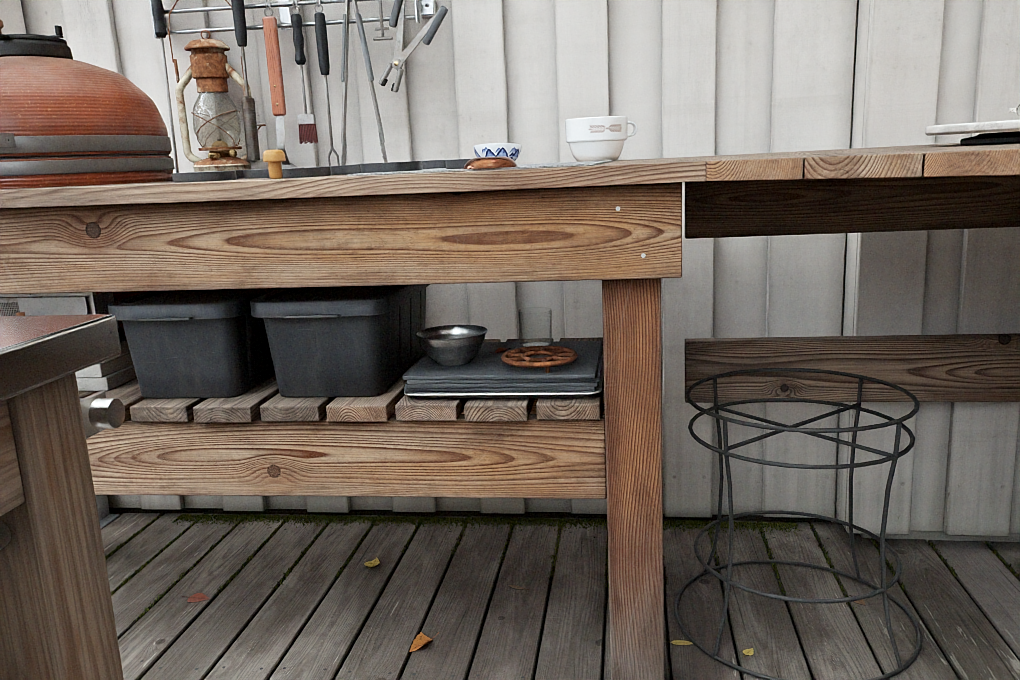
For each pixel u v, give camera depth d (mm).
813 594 1763
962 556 1899
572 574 1888
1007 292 1796
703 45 1868
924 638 1596
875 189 1709
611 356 1316
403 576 1916
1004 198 1682
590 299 2028
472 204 1263
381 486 1432
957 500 1908
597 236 1248
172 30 1971
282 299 1445
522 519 2176
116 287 1370
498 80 1943
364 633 1694
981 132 1227
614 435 1344
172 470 1479
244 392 1493
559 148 1960
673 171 1185
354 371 1423
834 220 1733
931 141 1750
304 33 1990
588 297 2028
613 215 1238
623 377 1321
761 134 1914
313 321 1406
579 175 1204
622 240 1245
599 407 1338
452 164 1373
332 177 1254
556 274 1269
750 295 1997
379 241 1294
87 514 556
